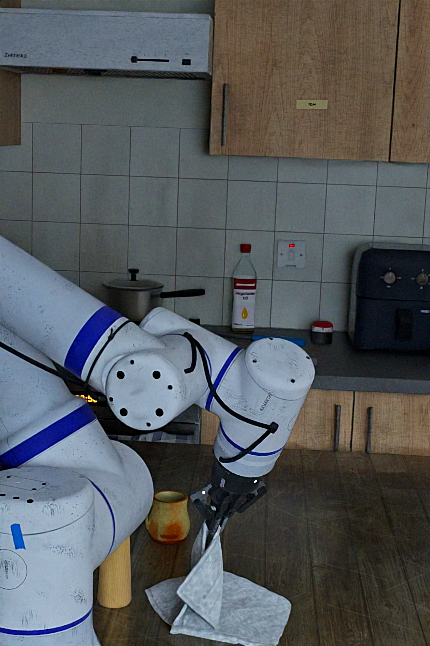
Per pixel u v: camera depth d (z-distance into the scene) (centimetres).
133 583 179.3
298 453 254.8
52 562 133.0
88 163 324.4
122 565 169.0
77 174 325.2
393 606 174.3
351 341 306.4
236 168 322.2
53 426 149.3
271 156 291.3
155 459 246.1
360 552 196.2
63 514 132.6
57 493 134.8
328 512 216.1
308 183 321.8
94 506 142.5
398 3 282.1
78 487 137.3
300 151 290.6
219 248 327.0
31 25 272.3
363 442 276.3
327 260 325.8
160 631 162.6
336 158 290.4
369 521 212.0
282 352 141.6
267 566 188.3
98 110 321.9
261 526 207.1
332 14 283.6
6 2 299.4
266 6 284.1
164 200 325.2
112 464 152.8
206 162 322.4
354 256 307.5
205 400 143.5
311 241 325.0
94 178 325.1
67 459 149.0
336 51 285.3
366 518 213.6
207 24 270.4
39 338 133.1
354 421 275.4
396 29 283.4
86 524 136.3
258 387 138.3
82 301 133.4
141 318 307.5
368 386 269.4
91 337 131.1
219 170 322.6
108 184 325.2
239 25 285.4
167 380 127.7
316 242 325.0
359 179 320.8
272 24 284.9
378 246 298.6
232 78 288.1
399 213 322.0
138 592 175.9
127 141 322.5
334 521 211.3
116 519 147.1
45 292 132.8
